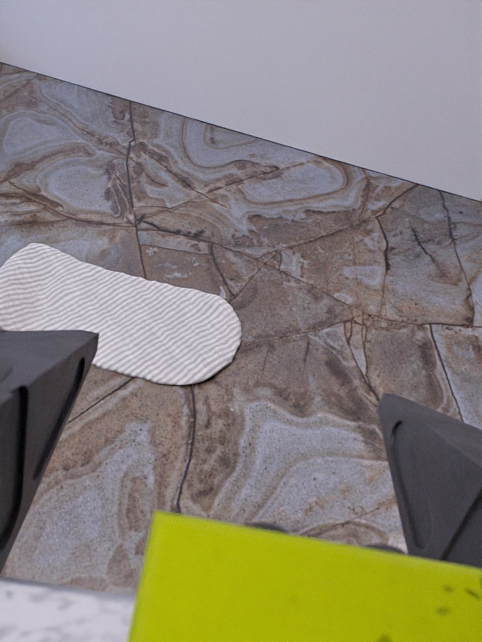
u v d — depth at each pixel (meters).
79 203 0.531
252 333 0.429
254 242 0.492
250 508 0.344
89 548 0.332
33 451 0.086
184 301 0.445
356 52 0.474
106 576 0.322
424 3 0.421
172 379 0.399
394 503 0.344
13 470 0.080
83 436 0.378
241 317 0.439
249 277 0.466
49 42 0.640
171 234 0.501
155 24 0.552
